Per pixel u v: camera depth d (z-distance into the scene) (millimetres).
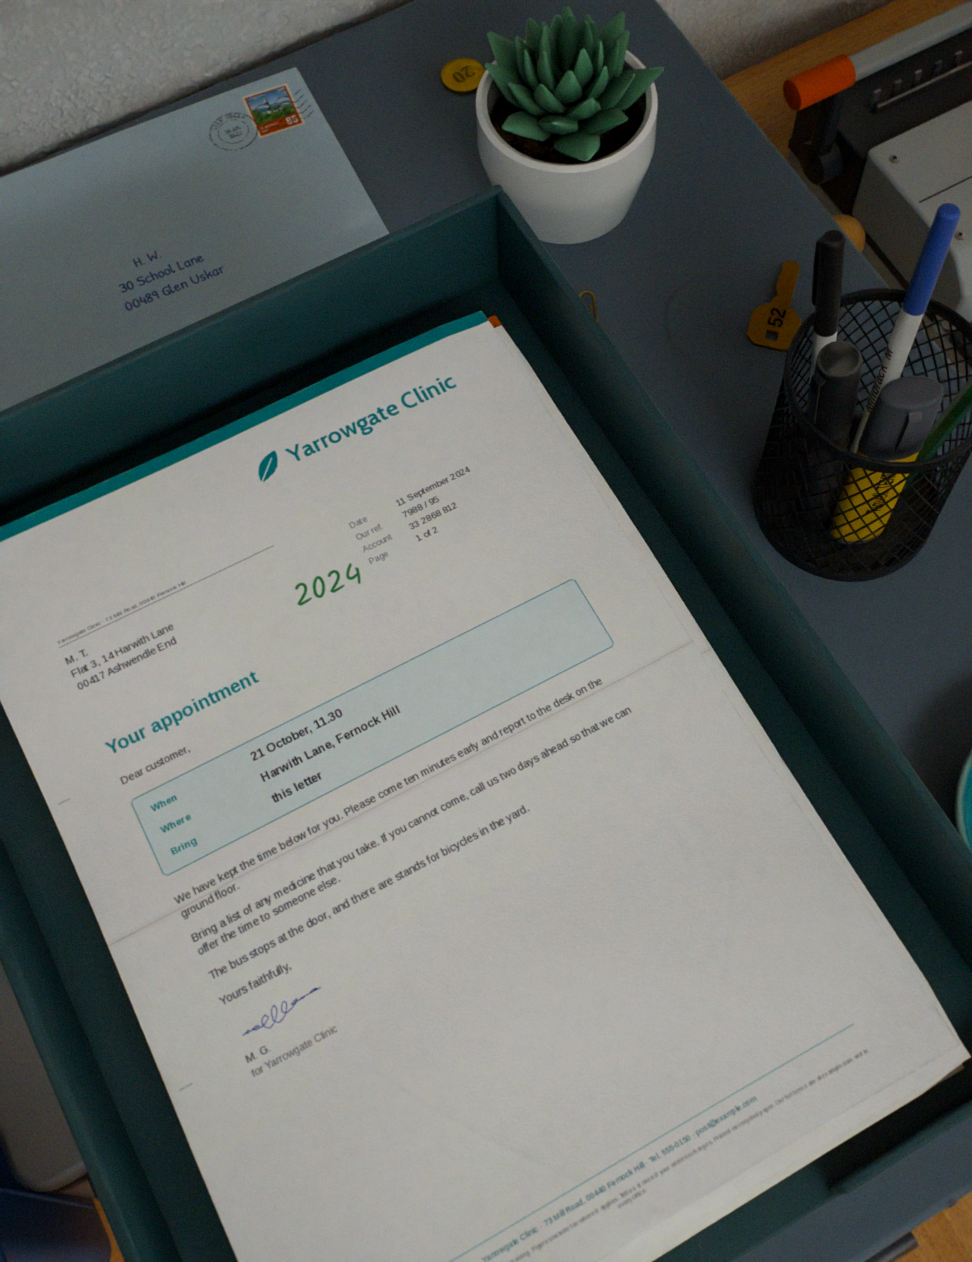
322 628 495
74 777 476
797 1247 531
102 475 540
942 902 456
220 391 540
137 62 745
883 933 449
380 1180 423
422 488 514
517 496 514
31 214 725
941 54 885
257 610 497
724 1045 436
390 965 450
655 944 450
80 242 717
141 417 528
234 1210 421
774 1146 423
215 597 499
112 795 474
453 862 463
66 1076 408
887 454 568
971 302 836
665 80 755
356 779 474
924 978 449
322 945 453
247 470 516
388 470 517
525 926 454
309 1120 431
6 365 689
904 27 992
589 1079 433
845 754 472
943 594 635
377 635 495
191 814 471
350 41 769
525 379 530
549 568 504
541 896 458
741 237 714
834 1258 529
